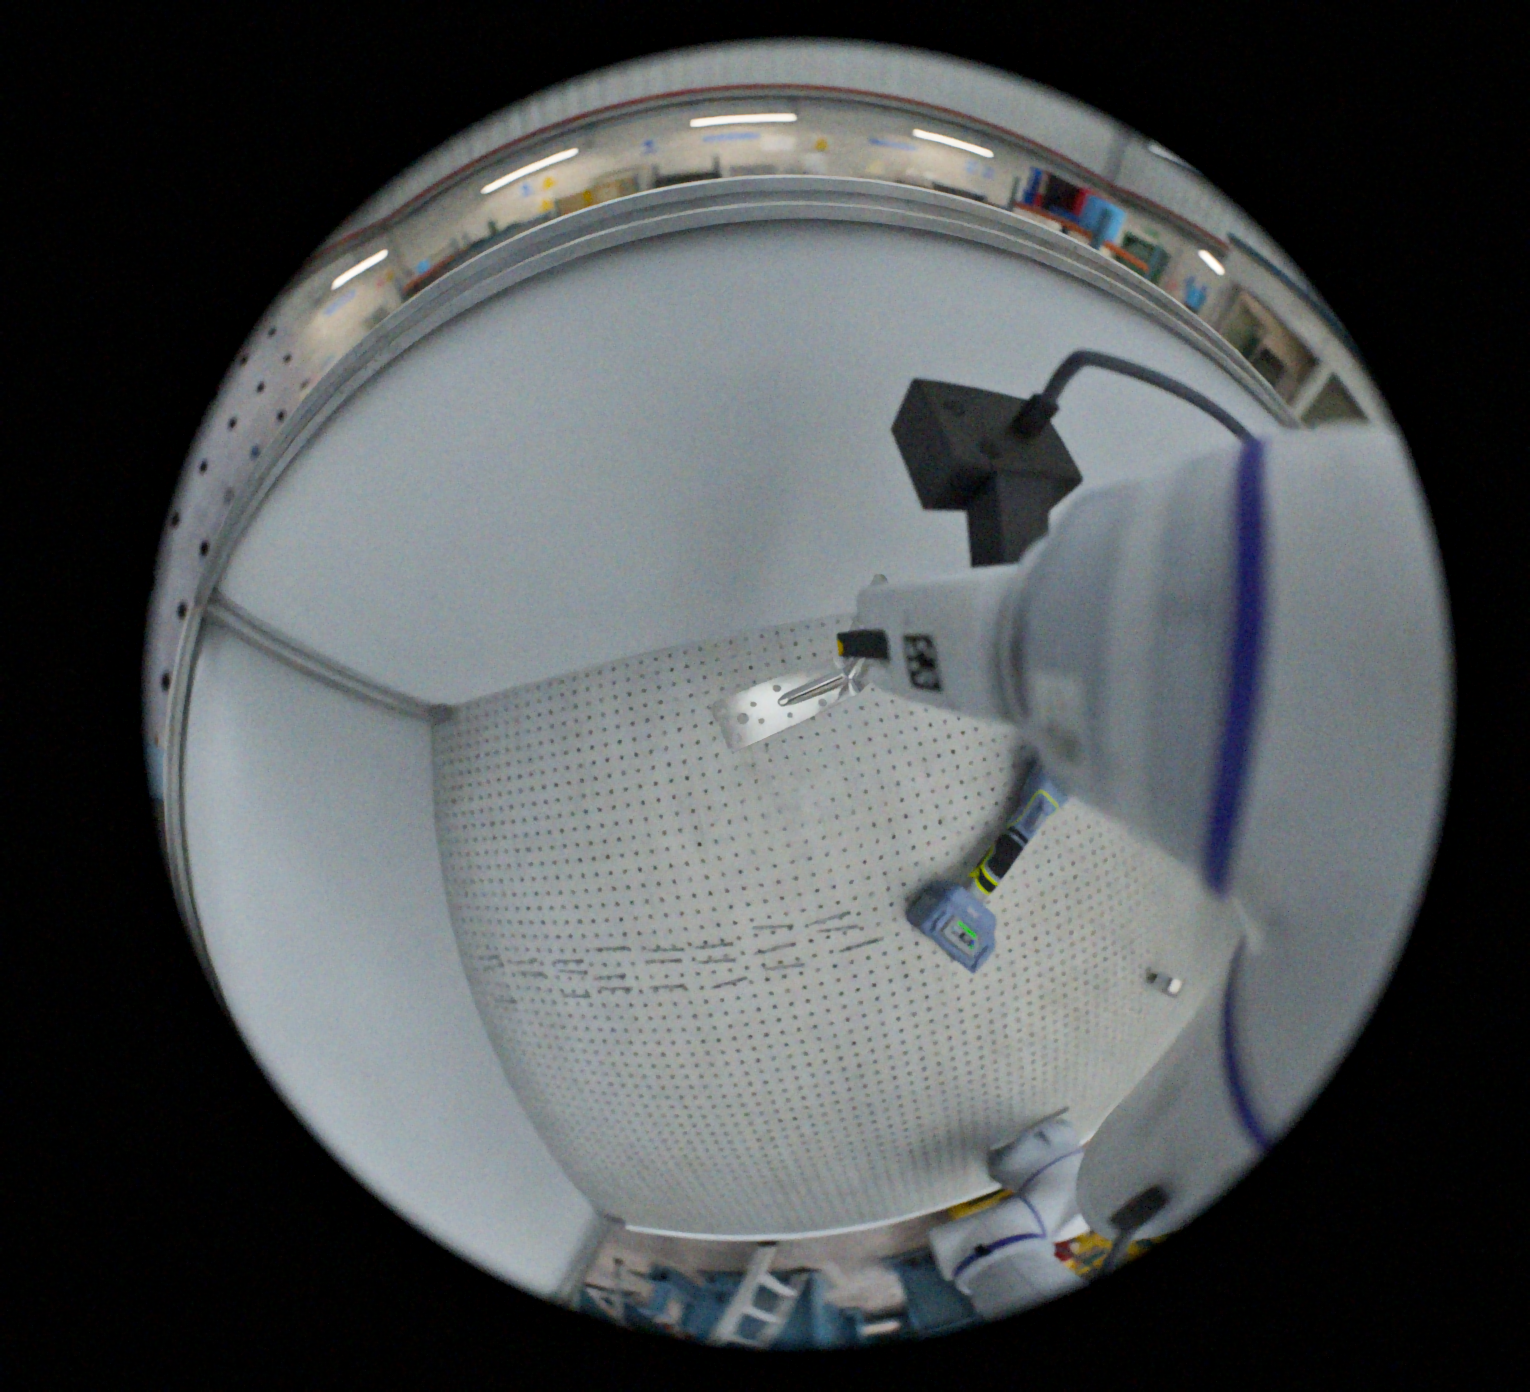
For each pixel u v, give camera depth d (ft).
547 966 1.597
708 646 2.121
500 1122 0.957
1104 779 0.218
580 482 0.943
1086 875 1.788
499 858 1.754
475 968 1.537
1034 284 0.509
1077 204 1.620
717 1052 1.513
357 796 1.181
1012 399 0.404
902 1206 1.054
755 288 0.547
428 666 1.504
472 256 3.095
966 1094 1.406
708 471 1.056
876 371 0.812
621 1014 1.550
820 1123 1.369
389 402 0.411
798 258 0.487
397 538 0.785
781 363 0.755
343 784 1.096
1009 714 0.361
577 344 0.556
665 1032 1.535
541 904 1.701
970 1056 1.494
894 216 0.345
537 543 1.103
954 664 0.382
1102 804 0.239
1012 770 1.962
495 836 1.788
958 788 1.934
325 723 1.033
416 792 1.671
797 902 1.770
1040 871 1.805
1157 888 1.735
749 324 0.635
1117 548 0.187
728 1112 1.382
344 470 0.464
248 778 0.456
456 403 0.537
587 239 0.293
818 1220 1.018
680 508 1.174
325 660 1.014
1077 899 1.750
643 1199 1.018
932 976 1.656
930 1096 1.421
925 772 1.956
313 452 0.337
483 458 0.722
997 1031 1.536
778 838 1.856
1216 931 1.581
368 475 0.537
